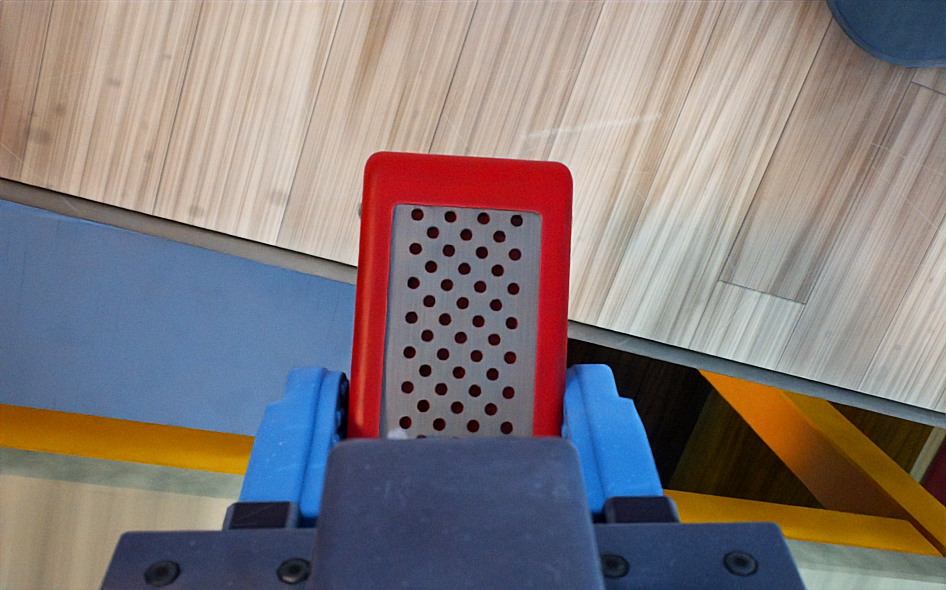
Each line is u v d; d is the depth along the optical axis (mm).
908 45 279
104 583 132
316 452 168
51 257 698
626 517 151
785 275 300
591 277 286
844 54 276
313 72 248
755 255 295
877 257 304
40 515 261
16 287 701
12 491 257
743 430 1005
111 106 241
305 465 164
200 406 765
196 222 257
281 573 133
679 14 262
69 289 709
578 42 259
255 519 150
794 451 457
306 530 141
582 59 261
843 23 273
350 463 120
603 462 164
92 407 747
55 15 231
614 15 258
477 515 112
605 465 164
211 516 272
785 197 290
